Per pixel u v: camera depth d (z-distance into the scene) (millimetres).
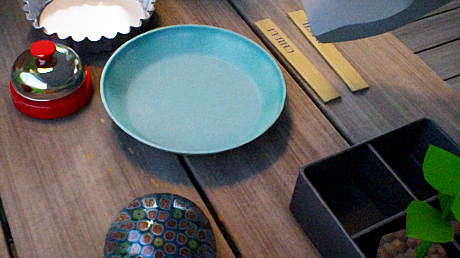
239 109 434
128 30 496
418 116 453
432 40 1872
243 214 371
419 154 409
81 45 455
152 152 402
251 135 407
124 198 372
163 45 467
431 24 1938
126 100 429
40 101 410
